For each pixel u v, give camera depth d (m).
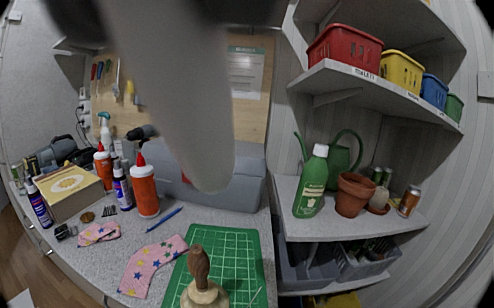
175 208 0.417
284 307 0.713
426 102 0.195
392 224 0.329
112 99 0.610
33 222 0.161
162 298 0.172
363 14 0.295
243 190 0.413
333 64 0.211
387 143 0.587
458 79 0.171
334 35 0.209
